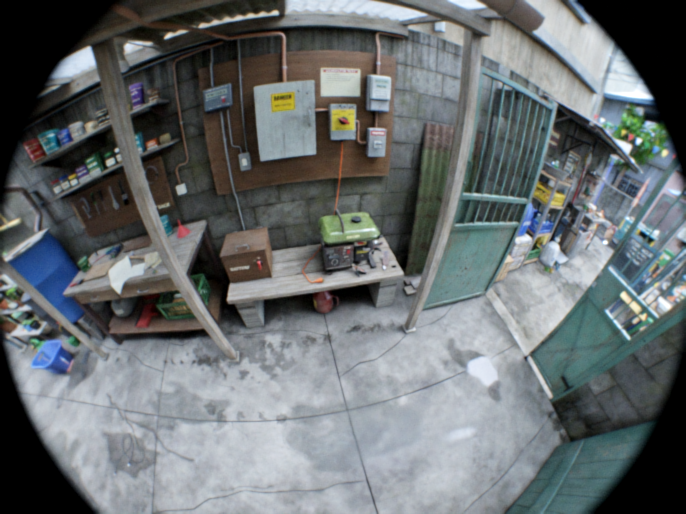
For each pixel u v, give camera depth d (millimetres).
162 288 1123
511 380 1309
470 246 1496
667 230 2124
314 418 1229
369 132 1300
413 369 1499
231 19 688
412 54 1002
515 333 1645
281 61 903
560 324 1097
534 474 685
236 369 1454
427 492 792
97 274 984
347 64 998
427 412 1235
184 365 1400
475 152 1593
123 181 1023
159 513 493
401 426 1176
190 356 1473
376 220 1897
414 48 968
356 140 1366
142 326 1361
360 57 973
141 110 720
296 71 973
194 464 827
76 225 1007
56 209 825
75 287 876
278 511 702
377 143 1332
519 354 1474
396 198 1794
